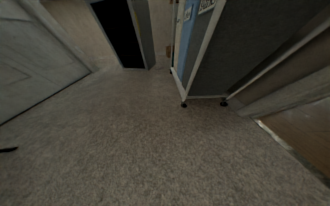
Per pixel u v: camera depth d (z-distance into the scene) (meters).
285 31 0.222
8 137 0.486
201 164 0.330
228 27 0.213
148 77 1.052
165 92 0.756
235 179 0.291
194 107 0.582
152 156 0.363
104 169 0.337
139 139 0.426
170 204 0.258
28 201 0.282
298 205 0.241
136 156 0.367
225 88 0.452
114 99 0.720
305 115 0.475
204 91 0.477
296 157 0.327
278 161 0.322
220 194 0.267
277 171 0.300
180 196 0.269
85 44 1.931
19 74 0.649
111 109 0.621
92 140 0.438
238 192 0.268
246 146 0.370
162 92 0.759
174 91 0.759
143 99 0.693
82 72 1.168
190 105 0.600
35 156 0.394
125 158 0.363
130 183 0.300
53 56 0.863
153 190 0.283
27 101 0.672
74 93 0.849
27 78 0.682
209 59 0.291
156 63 1.546
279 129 0.421
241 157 0.340
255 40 0.240
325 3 0.179
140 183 0.299
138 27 0.786
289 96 0.299
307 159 0.321
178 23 0.553
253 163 0.322
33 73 0.716
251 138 0.395
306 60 0.264
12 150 0.420
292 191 0.262
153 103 0.644
